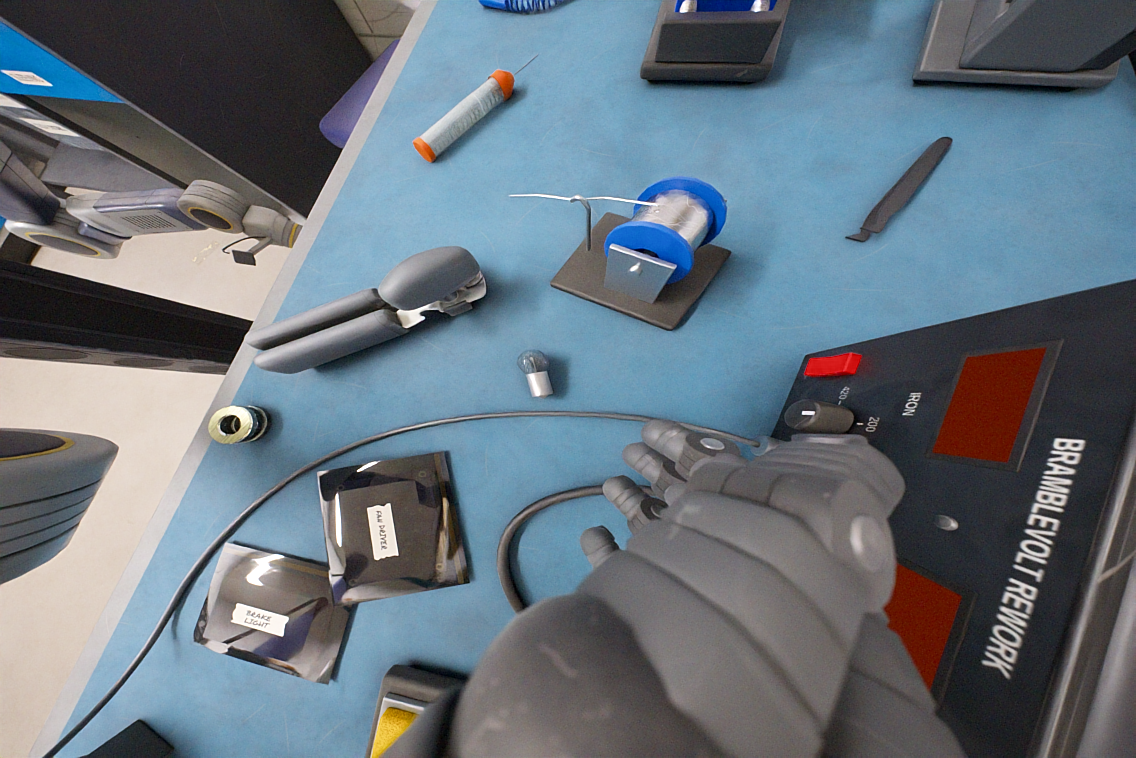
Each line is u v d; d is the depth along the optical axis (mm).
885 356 118
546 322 204
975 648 64
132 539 1113
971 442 80
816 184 196
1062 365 71
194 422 1160
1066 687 53
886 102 199
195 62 587
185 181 858
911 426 97
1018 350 80
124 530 1123
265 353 185
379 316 186
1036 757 53
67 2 455
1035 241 175
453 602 183
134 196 399
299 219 1078
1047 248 173
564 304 204
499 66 244
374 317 186
